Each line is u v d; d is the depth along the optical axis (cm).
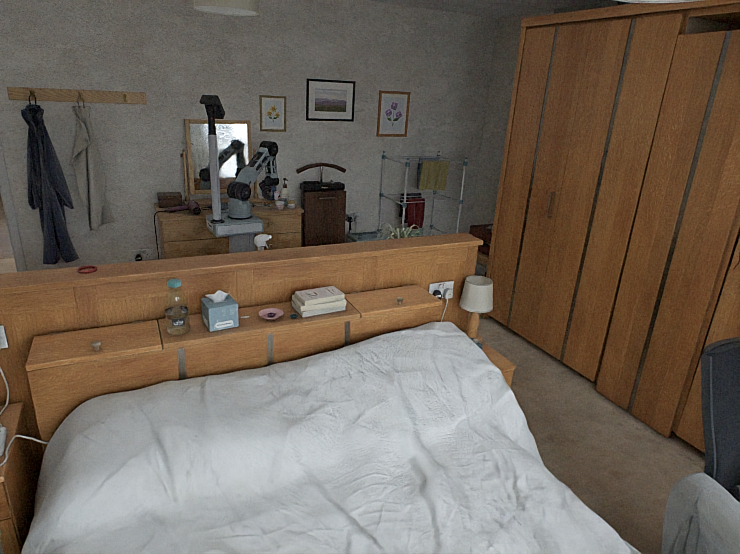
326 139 421.0
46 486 161.6
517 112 356.7
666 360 274.0
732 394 163.3
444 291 256.4
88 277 182.8
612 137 290.2
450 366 196.0
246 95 381.8
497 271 395.3
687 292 259.4
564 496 154.3
